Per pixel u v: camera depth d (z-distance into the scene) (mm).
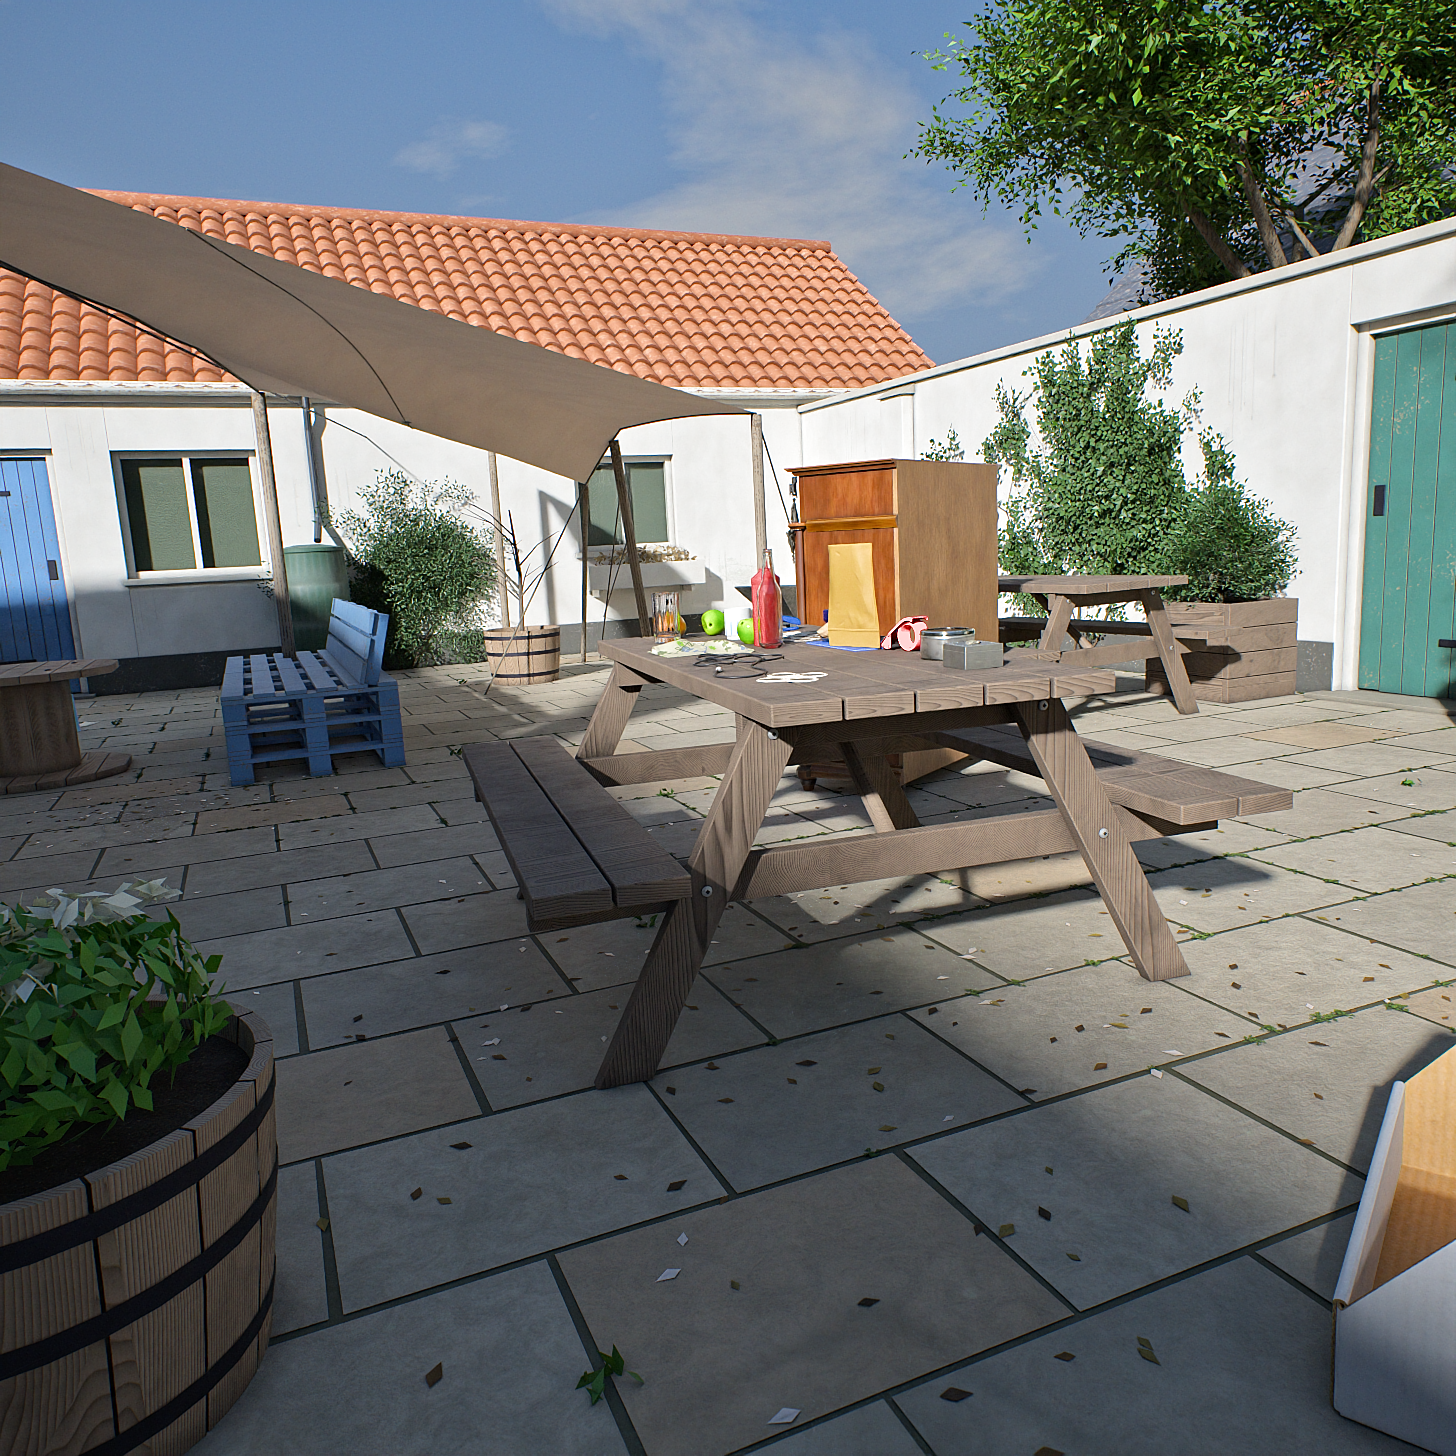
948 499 4390
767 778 2117
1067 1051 2168
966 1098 2009
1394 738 4917
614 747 3298
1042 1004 2384
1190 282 9051
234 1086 1353
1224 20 6632
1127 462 7105
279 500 9525
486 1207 1752
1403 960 2527
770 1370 1382
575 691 7954
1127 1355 1379
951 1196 1722
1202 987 2432
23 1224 1123
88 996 1535
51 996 1238
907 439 9524
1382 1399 1241
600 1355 1389
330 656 6947
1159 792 2344
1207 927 2783
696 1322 1472
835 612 2821
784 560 11529
